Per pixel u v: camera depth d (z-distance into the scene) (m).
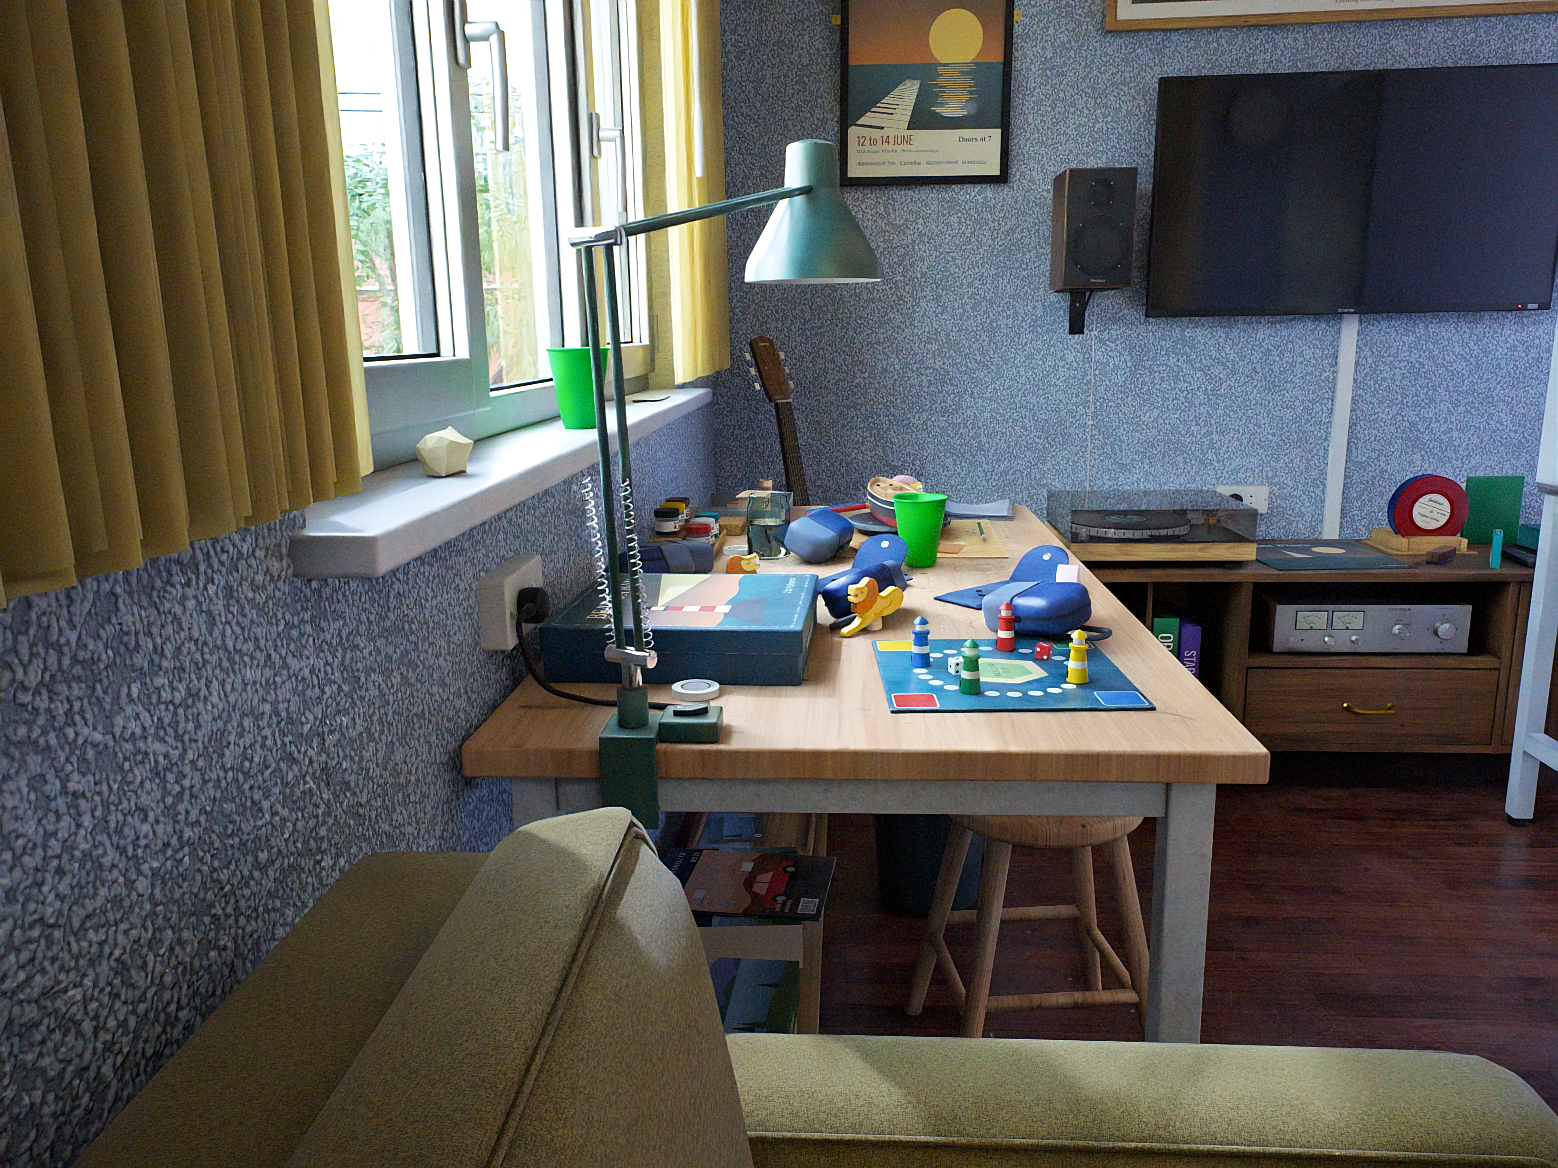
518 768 1.021
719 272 2.682
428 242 1.250
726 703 1.126
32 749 0.517
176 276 0.526
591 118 1.877
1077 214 2.703
